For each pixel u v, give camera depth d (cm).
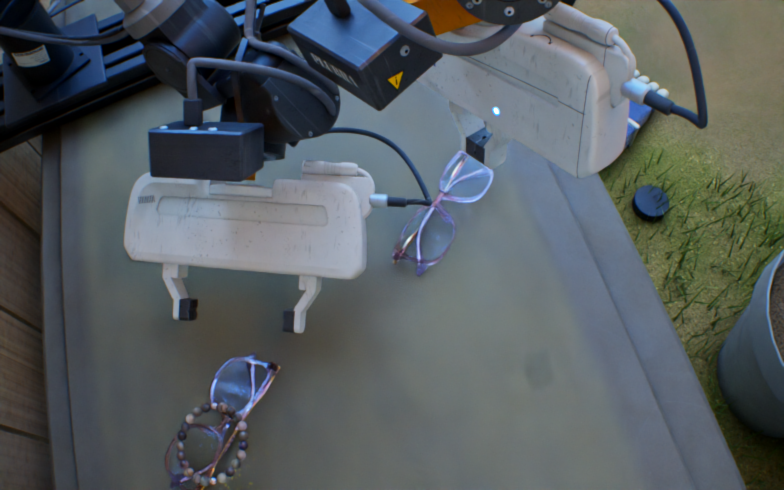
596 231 57.6
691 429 48.7
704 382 107.2
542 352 51.6
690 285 115.7
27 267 73.9
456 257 56.1
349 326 53.8
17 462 59.2
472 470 47.7
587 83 30.4
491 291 54.4
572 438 48.2
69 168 63.9
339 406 50.7
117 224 60.2
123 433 50.6
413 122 63.1
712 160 128.2
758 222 120.8
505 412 49.6
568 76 31.0
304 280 47.8
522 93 34.6
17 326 67.6
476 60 36.7
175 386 52.3
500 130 38.2
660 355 51.8
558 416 49.1
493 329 52.8
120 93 66.7
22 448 61.0
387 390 51.1
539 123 34.8
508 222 57.3
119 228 59.9
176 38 41.8
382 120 63.5
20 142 65.8
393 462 48.4
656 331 52.8
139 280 57.2
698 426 48.8
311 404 50.9
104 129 66.0
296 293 55.5
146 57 44.0
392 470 48.1
